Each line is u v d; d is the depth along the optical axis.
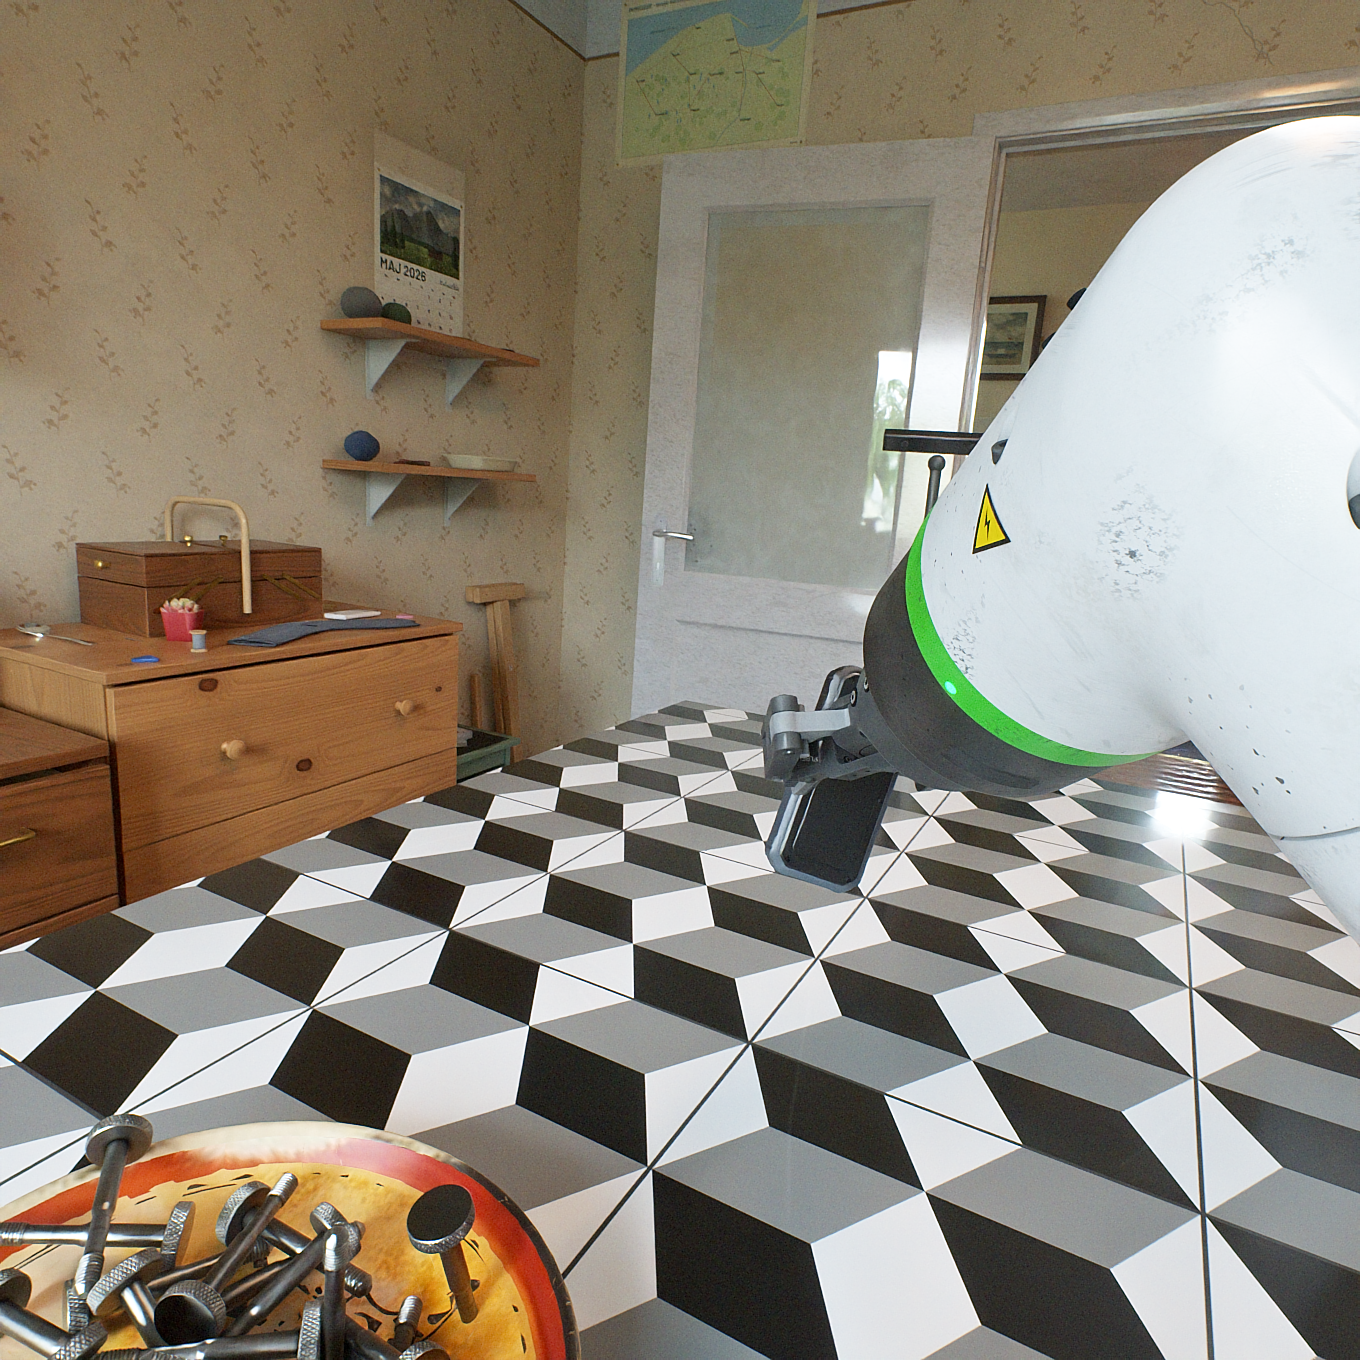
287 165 1.837
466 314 2.353
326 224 1.939
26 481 1.508
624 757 1.326
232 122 1.722
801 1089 0.609
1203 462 0.160
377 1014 0.660
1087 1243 0.497
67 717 1.319
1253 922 0.917
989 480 0.218
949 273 2.178
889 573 2.357
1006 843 1.088
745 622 2.512
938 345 2.214
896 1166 0.545
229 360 1.793
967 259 2.159
